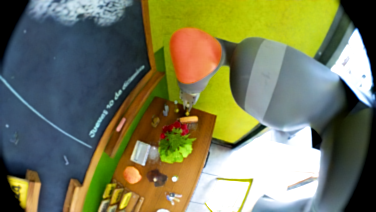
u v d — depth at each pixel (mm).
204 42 173
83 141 181
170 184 363
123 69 284
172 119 540
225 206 777
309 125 72
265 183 364
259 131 715
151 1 239
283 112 76
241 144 989
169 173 392
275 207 178
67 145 125
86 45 123
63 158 106
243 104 132
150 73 439
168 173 391
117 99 303
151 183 358
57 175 73
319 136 60
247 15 233
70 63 103
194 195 893
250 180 417
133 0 158
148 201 305
